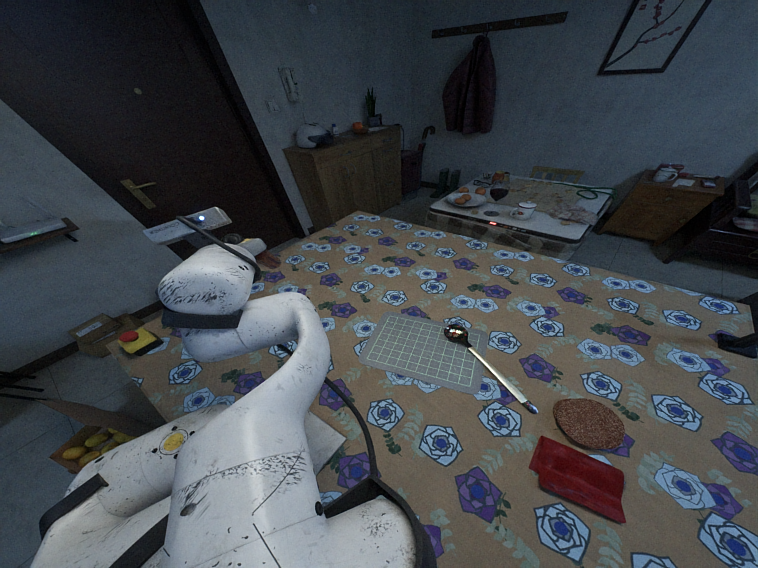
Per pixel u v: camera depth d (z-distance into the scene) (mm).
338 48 1906
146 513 243
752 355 611
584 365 633
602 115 1995
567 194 1572
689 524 417
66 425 1356
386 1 1975
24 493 1140
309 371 227
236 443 168
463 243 1069
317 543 143
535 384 606
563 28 1788
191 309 242
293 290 920
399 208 3013
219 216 324
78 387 1522
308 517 150
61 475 1182
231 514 138
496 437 529
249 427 177
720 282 1791
